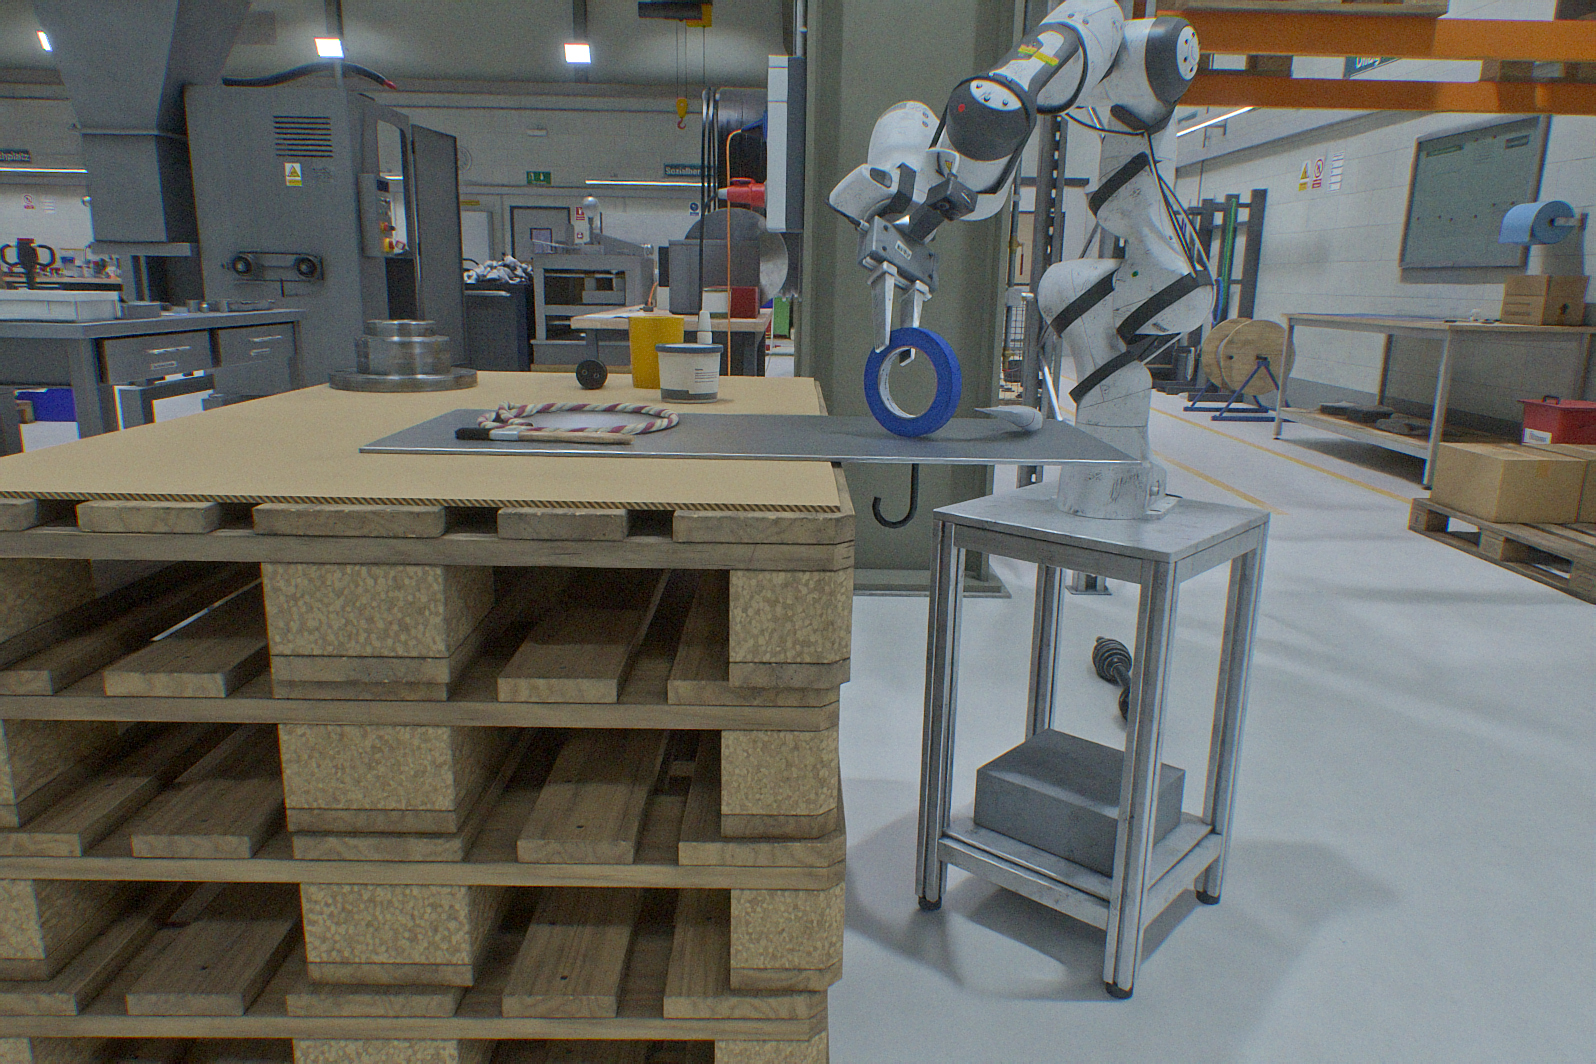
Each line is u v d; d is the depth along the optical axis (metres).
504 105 17.736
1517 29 3.398
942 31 3.511
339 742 0.921
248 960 0.999
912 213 1.277
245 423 1.275
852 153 3.595
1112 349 1.668
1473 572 4.201
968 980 1.687
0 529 0.859
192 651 0.955
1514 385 6.369
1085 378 1.665
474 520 0.928
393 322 1.657
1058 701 2.820
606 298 6.822
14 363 2.826
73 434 6.891
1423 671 3.097
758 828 0.943
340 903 0.948
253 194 5.126
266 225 5.159
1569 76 4.441
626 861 0.940
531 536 0.865
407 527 0.862
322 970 0.963
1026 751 1.914
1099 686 2.931
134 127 4.952
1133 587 3.897
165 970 0.982
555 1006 0.960
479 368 6.841
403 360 1.653
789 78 3.425
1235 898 1.928
